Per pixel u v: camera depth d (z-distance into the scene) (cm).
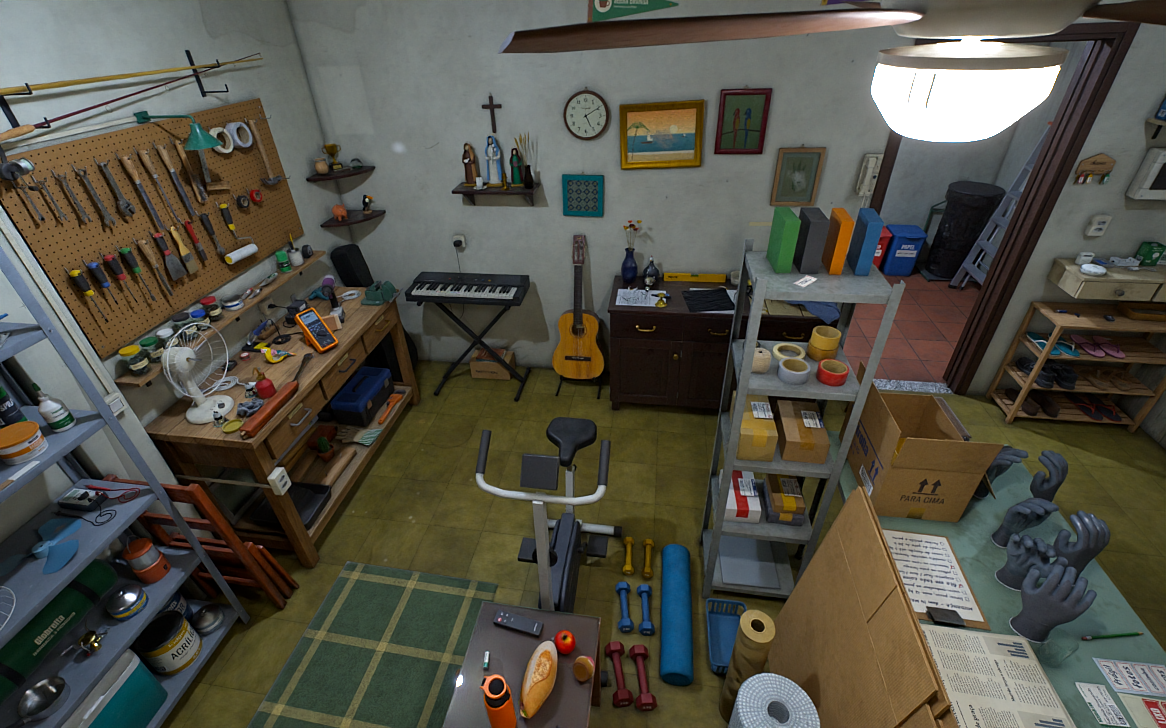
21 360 173.5
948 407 345.3
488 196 335.6
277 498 235.7
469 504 294.3
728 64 274.4
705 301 314.1
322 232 335.9
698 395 335.6
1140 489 283.8
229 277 262.4
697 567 255.7
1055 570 139.8
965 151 470.3
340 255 341.6
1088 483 288.7
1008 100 51.7
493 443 335.1
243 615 239.1
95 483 198.0
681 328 310.6
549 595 188.4
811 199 302.1
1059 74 407.6
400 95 310.5
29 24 176.7
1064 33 244.4
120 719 187.6
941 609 153.7
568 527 228.5
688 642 216.6
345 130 327.6
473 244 356.0
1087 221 286.6
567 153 312.8
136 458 184.8
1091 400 333.3
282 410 230.9
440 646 228.6
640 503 289.9
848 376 178.4
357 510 294.1
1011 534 167.7
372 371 346.6
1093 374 320.3
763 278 162.9
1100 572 162.2
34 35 178.2
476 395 377.8
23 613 154.8
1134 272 280.2
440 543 273.5
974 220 461.5
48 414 163.6
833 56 264.9
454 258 364.3
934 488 172.7
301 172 313.3
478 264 363.7
